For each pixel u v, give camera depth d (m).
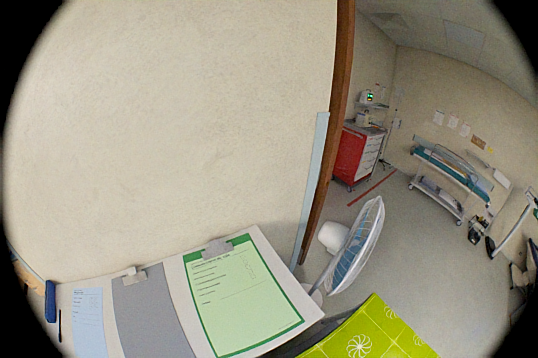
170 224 0.345
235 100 0.293
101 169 0.186
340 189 2.406
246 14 0.195
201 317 0.259
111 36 0.084
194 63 0.210
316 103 0.409
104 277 0.243
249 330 0.251
